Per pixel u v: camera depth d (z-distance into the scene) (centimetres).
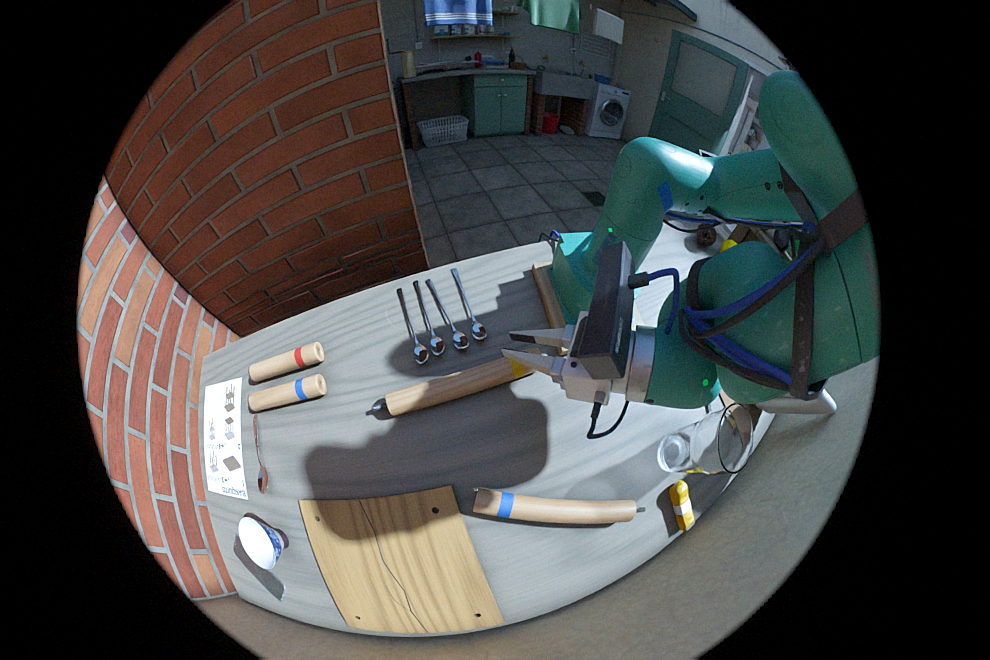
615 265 19.0
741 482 21.0
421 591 19.7
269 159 29.1
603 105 221.6
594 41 169.3
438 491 28.0
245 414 32.3
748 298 8.7
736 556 7.7
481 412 34.5
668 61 114.6
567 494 28.1
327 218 46.3
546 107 268.4
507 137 250.8
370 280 67.1
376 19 16.2
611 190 23.9
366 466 30.3
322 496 27.1
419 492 27.8
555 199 183.1
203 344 41.9
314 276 58.0
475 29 152.5
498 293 44.1
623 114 233.8
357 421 33.6
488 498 25.9
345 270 61.0
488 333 40.5
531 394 35.6
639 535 23.0
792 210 8.2
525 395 35.5
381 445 32.0
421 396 32.5
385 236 57.4
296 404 34.3
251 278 47.7
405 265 67.3
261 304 55.9
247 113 19.2
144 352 18.1
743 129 132.6
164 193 16.3
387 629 14.6
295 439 31.3
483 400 35.3
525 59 198.4
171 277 30.1
